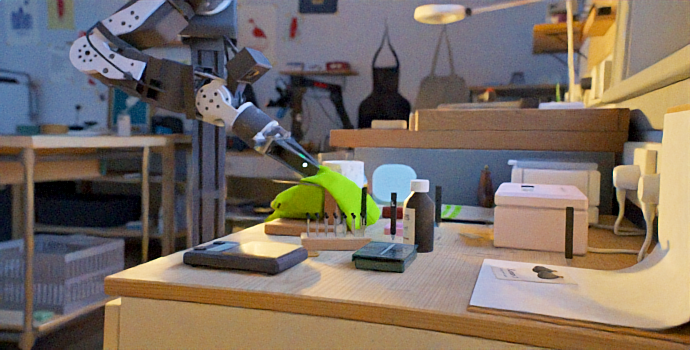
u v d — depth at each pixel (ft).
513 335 1.525
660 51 4.353
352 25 12.888
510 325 1.525
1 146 6.411
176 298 1.847
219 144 3.626
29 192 6.510
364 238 2.360
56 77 15.485
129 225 13.049
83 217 13.281
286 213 2.823
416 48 12.464
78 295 7.478
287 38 13.398
